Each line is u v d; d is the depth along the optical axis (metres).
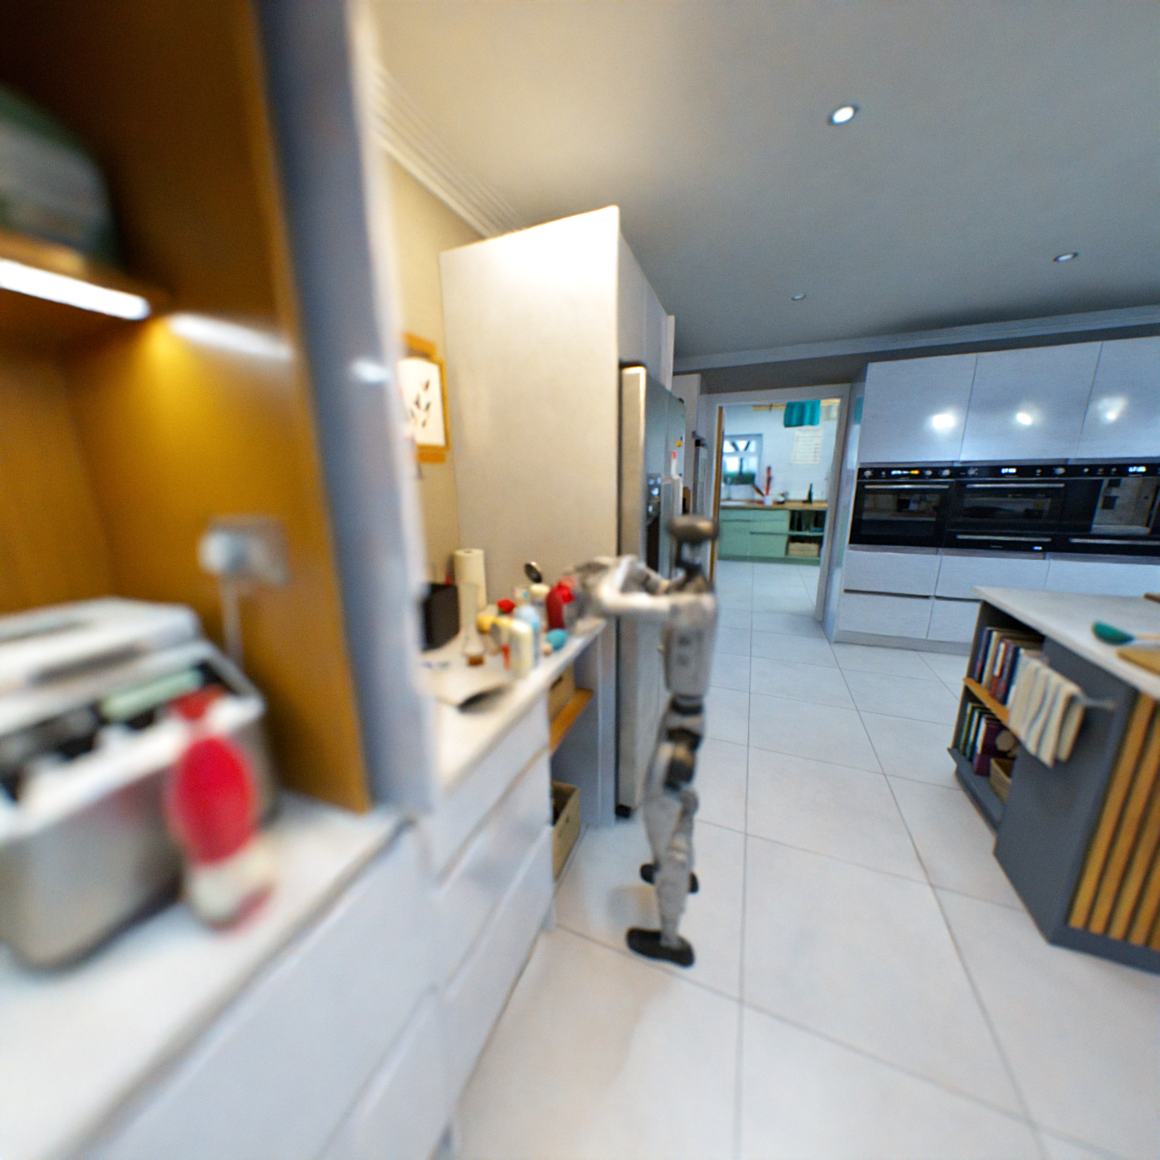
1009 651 1.668
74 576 0.740
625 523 1.501
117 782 0.471
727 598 4.855
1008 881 1.498
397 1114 0.730
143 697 0.540
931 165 1.486
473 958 0.922
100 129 0.548
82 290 0.511
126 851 0.482
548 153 1.403
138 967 0.465
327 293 0.525
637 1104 0.984
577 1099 0.993
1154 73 1.149
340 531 0.605
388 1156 0.717
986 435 2.921
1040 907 1.341
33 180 0.485
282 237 0.489
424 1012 0.781
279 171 0.514
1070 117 1.290
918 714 2.519
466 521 1.699
